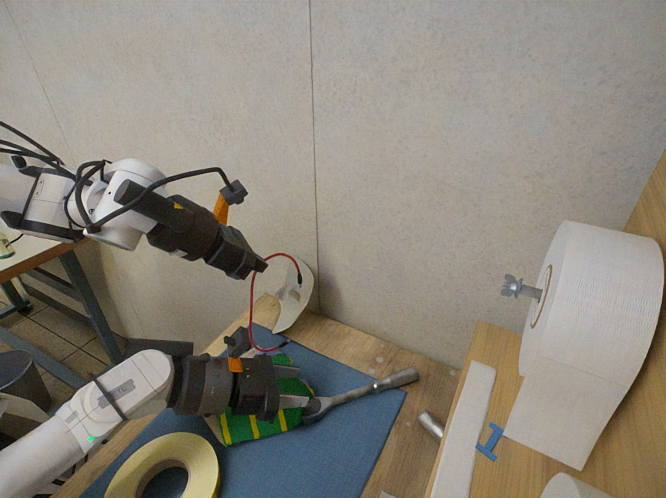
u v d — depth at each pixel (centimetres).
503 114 54.4
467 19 51.0
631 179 50.9
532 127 53.5
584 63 47.4
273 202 85.8
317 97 67.5
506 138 55.8
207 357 57.2
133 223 50.2
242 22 67.5
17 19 98.2
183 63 78.7
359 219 76.3
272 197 85.2
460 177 62.0
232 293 113.0
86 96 100.3
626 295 32.0
